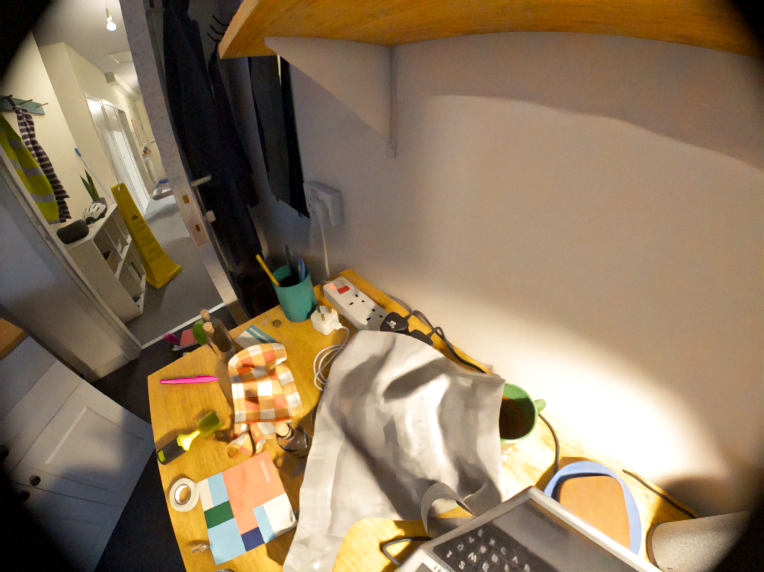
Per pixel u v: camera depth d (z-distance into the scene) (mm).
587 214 214
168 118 378
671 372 183
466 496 251
